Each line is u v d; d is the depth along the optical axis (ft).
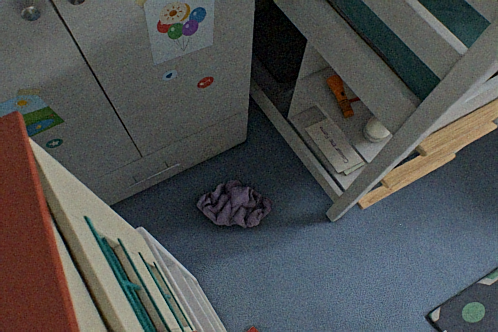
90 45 2.596
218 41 3.234
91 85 2.930
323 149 4.673
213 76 3.644
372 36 2.759
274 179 5.265
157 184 5.195
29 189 0.683
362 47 2.765
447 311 4.647
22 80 2.565
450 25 2.336
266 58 5.140
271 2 5.726
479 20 2.355
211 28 3.049
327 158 4.629
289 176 5.287
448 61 2.160
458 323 4.598
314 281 4.771
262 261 4.847
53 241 0.598
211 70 3.544
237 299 4.669
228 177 5.258
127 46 2.771
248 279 4.760
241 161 5.352
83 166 3.869
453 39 2.109
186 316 1.762
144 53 2.918
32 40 2.343
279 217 5.066
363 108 3.978
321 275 4.801
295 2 3.162
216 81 3.744
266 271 4.802
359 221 5.073
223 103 4.187
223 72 3.670
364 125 3.904
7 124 0.855
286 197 5.172
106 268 0.866
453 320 4.610
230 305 4.642
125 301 0.855
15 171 0.728
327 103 3.990
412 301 4.711
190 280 3.746
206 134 4.632
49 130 3.136
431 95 2.348
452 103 2.243
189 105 3.875
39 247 0.582
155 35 2.813
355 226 5.047
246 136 5.499
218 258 4.847
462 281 4.816
